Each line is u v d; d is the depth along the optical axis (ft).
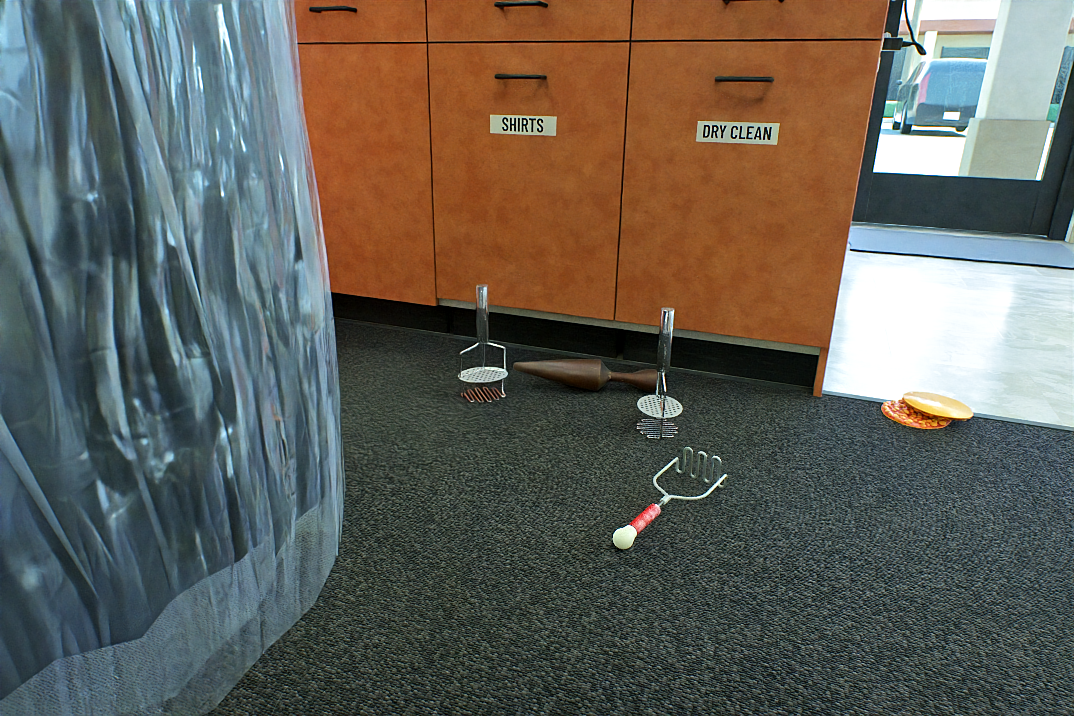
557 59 4.952
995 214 11.475
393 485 3.852
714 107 4.683
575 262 5.391
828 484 3.948
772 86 4.519
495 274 5.672
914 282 8.399
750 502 3.757
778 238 4.802
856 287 8.123
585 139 5.062
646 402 4.562
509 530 3.475
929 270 9.013
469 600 2.990
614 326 5.511
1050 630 2.885
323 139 5.848
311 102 5.777
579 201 5.225
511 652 2.717
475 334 6.187
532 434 4.461
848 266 9.143
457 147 5.439
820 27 4.320
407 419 4.631
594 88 4.924
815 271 4.784
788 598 3.040
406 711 2.449
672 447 4.330
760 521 3.590
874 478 4.020
